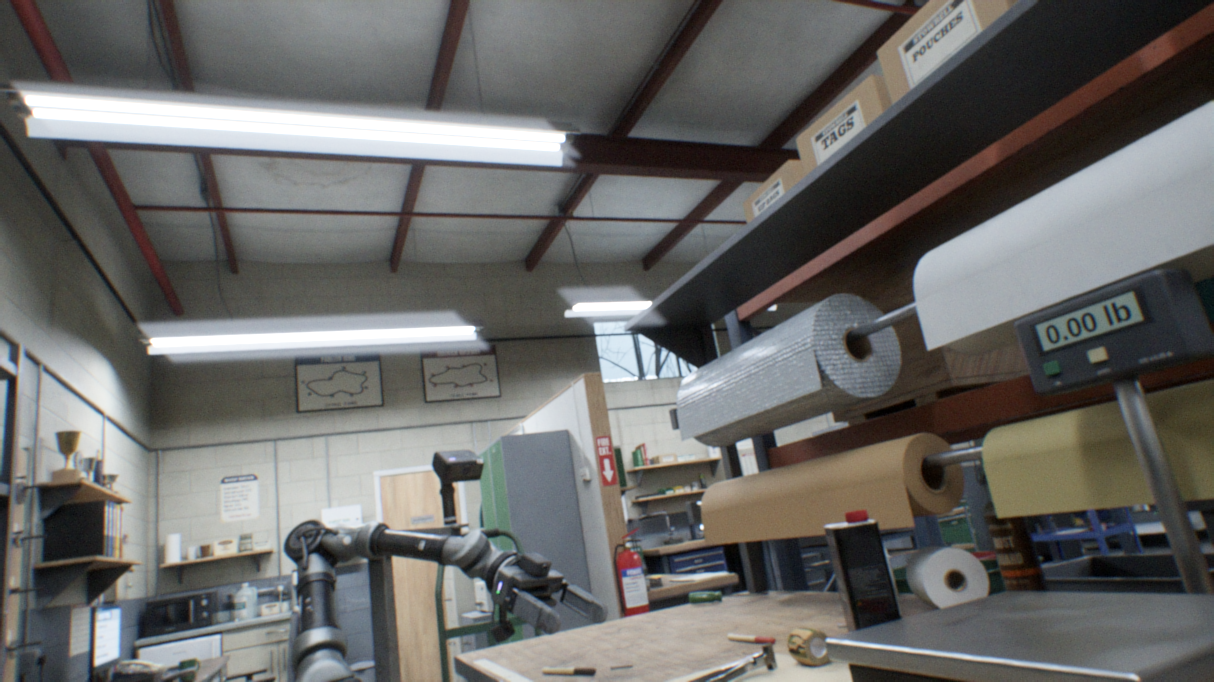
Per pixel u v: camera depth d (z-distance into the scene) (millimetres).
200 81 4514
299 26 4144
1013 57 1065
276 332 5303
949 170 1423
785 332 1541
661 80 5022
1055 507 1037
